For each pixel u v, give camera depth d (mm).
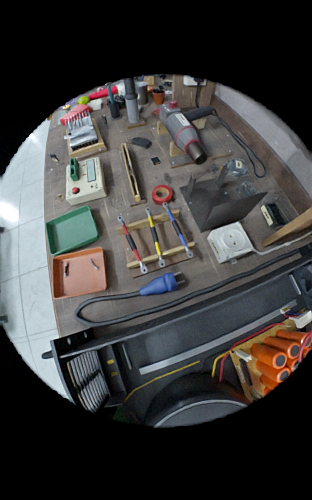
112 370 283
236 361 293
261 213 428
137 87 533
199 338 318
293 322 315
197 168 479
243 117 507
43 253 1208
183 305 348
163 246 385
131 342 315
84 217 417
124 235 394
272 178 474
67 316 338
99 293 356
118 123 562
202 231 400
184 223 415
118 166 482
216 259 383
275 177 466
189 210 428
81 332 277
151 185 456
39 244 1234
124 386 260
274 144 441
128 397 263
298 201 416
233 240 349
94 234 401
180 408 194
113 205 433
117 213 425
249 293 348
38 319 1041
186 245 349
